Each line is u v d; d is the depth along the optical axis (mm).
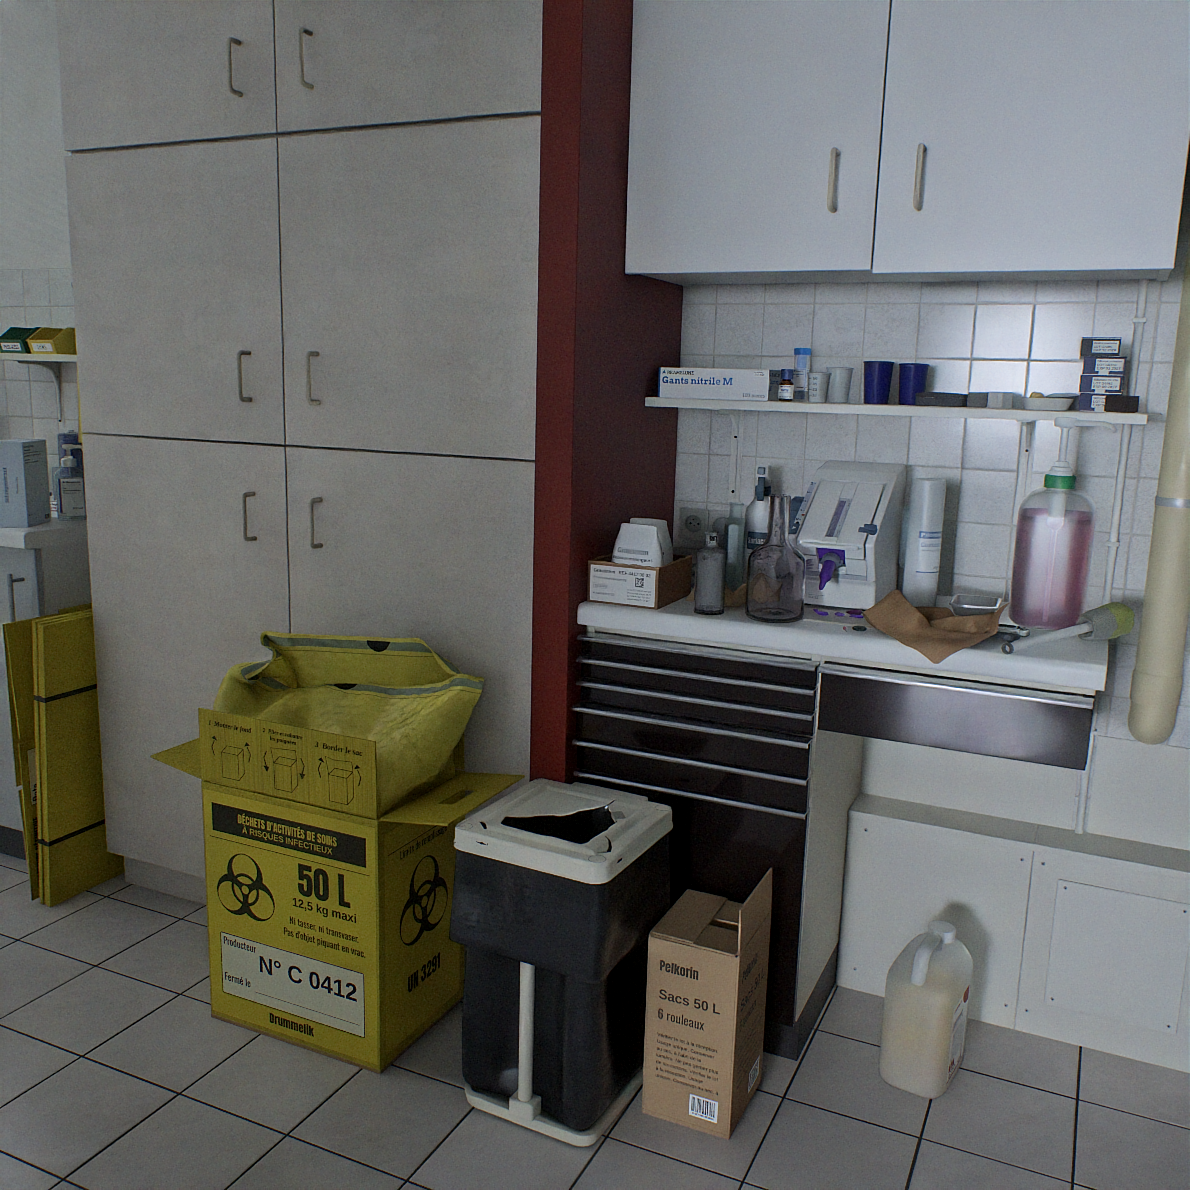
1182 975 2113
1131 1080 2114
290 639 2214
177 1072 2055
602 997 1841
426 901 2148
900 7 1852
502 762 2208
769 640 1952
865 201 1926
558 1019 1898
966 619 1914
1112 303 2085
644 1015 2051
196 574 2472
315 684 2214
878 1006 2344
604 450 2142
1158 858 2135
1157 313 2056
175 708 2568
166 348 2401
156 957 2457
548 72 1916
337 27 2094
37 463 2712
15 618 2643
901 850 2310
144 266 2390
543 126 1936
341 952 2055
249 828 2102
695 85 2017
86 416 2535
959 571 2280
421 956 2153
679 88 2030
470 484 2135
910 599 2125
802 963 2089
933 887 2294
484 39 1972
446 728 2032
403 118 2066
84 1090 1996
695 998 1895
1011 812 2309
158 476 2472
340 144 2133
